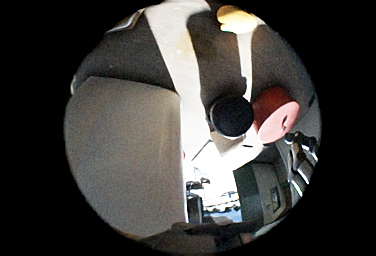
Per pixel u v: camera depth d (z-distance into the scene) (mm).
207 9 115
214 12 121
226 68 234
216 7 106
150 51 187
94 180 78
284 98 226
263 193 2143
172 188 125
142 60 199
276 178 2996
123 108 168
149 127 167
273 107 239
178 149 179
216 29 159
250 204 1525
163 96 237
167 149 158
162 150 152
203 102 309
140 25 130
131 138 141
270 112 245
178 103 265
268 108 254
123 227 58
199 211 7242
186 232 52
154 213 90
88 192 61
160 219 88
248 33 156
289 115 247
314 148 73
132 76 224
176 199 119
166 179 128
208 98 299
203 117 353
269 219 1545
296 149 86
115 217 63
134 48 172
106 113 145
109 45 141
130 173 110
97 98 153
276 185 2711
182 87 267
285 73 226
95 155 99
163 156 147
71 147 76
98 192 72
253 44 178
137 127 157
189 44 186
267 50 183
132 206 85
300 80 230
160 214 92
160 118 190
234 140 337
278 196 2414
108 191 81
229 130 253
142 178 113
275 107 234
